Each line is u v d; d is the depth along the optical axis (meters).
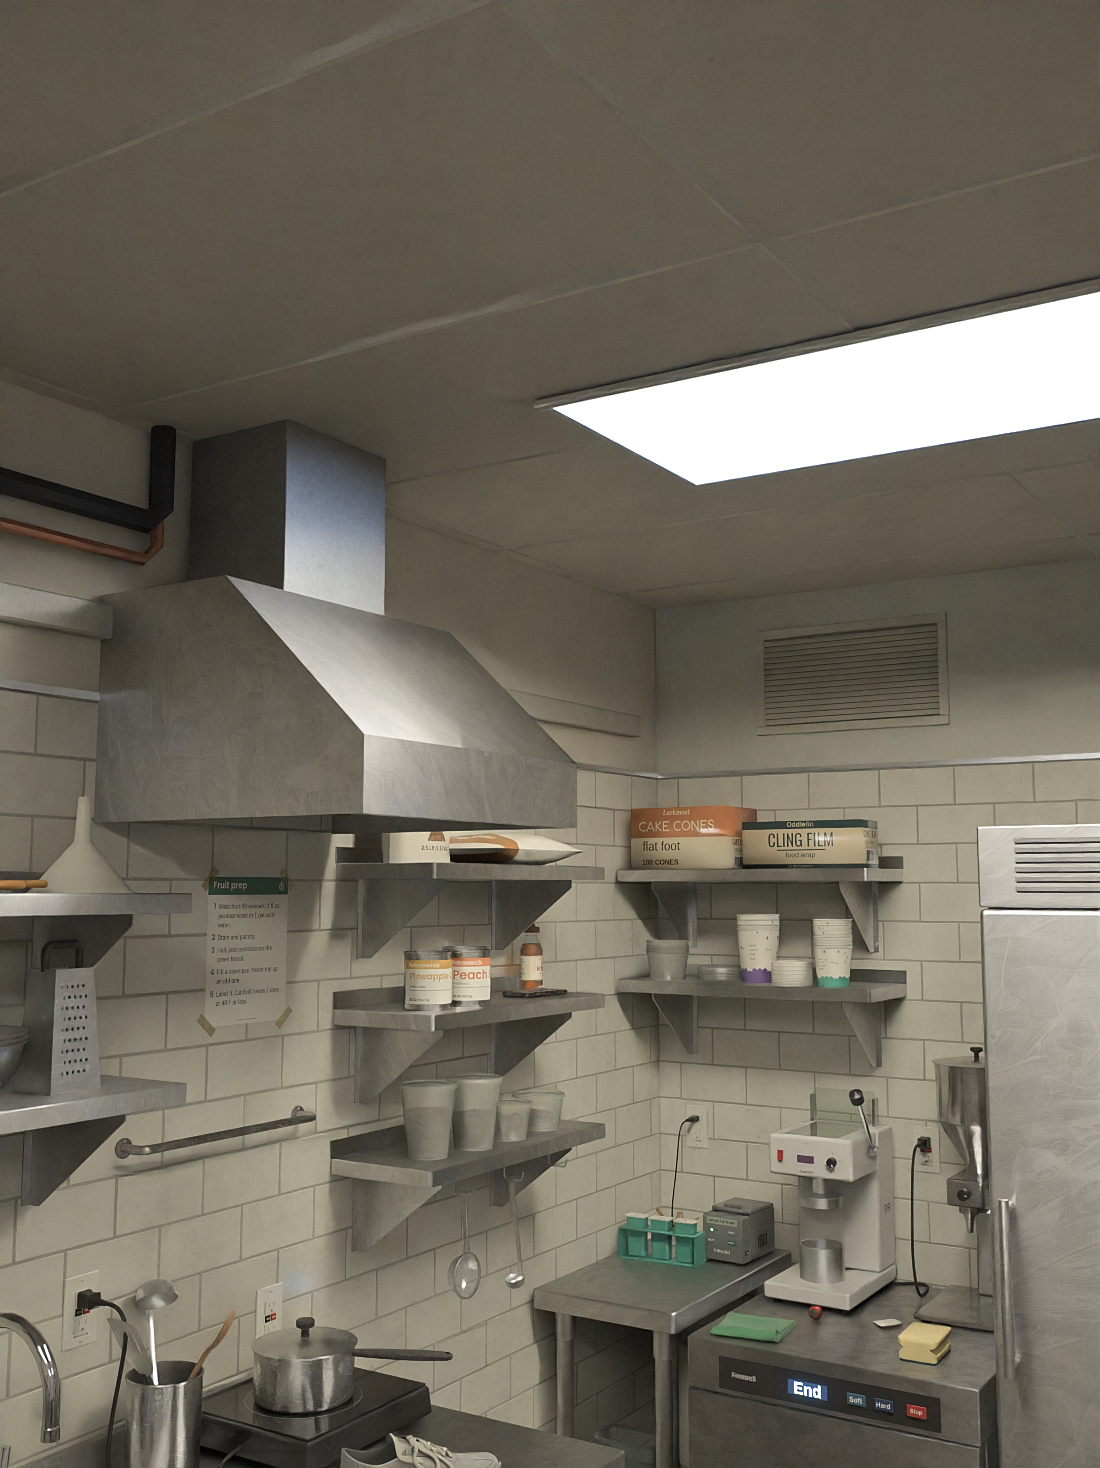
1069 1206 2.843
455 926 3.334
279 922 2.836
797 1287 3.467
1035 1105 2.896
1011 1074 2.927
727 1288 3.511
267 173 1.675
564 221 1.794
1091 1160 2.830
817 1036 3.880
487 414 2.523
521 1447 2.493
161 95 1.512
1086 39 1.412
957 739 3.757
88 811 2.296
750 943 3.801
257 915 2.785
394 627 2.677
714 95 1.510
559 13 1.369
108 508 2.457
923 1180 3.690
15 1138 2.297
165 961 2.583
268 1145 2.777
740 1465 3.146
